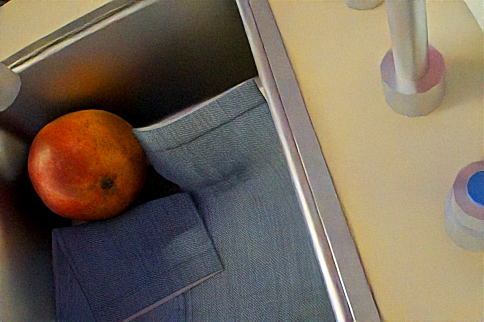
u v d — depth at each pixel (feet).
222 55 1.730
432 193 1.004
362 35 1.188
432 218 0.985
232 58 1.760
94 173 1.489
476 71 1.081
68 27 1.466
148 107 1.856
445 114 1.061
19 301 1.416
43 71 1.508
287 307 1.539
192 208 1.712
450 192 0.879
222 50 1.707
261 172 1.638
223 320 1.568
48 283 1.592
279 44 1.230
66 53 1.478
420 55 0.923
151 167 1.868
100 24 1.438
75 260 1.695
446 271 0.940
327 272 0.995
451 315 0.908
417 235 0.980
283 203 1.651
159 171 1.669
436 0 1.177
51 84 1.573
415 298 0.935
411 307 0.931
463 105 1.059
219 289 1.608
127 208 1.678
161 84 1.764
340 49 1.187
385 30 1.178
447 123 1.052
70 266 1.689
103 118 1.569
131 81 1.697
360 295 0.958
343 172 1.067
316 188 1.063
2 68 0.675
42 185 1.456
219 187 1.708
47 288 1.576
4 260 1.418
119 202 1.598
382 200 1.024
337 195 1.051
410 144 1.055
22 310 1.413
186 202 1.724
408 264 0.963
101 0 1.481
